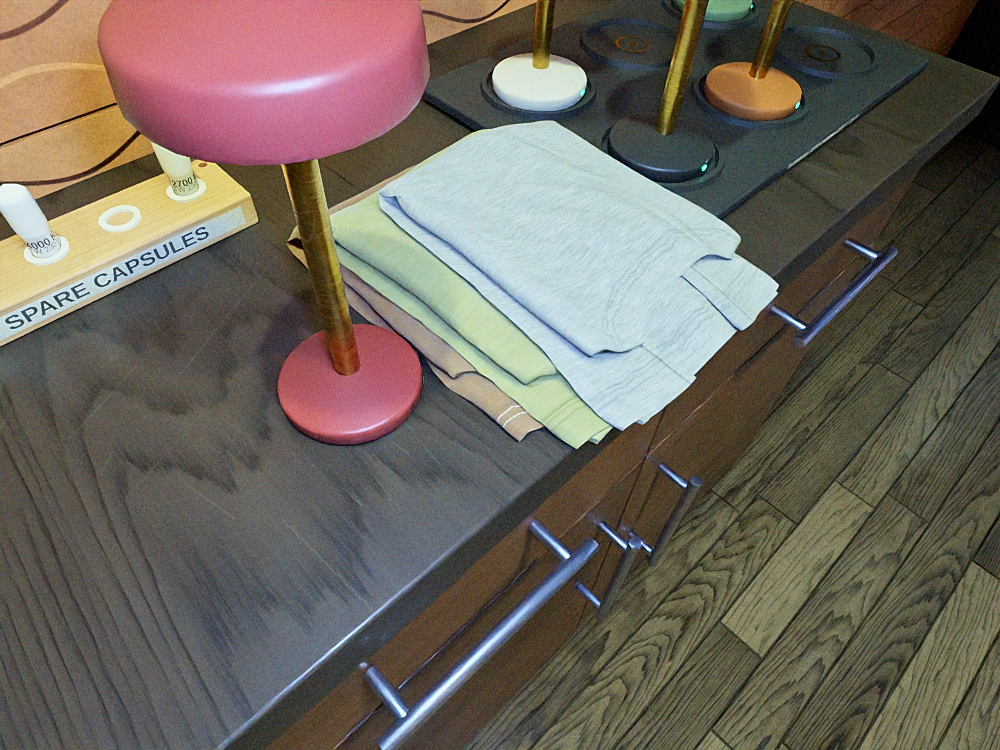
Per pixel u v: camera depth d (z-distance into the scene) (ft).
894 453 4.485
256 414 1.147
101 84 1.471
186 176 1.361
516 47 1.934
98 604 0.935
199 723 0.844
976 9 6.439
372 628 0.948
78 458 1.082
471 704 2.350
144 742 0.829
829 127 1.707
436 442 1.122
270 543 1.000
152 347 1.236
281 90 0.584
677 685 3.518
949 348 5.110
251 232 1.450
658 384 1.172
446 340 1.191
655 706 3.450
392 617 0.981
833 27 2.084
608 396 1.130
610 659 3.604
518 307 1.194
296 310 1.306
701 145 1.547
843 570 3.948
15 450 1.088
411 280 1.201
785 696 3.497
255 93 0.580
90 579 0.957
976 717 3.456
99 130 1.525
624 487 1.963
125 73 0.597
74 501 1.034
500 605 1.735
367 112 0.638
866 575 3.932
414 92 0.685
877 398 4.778
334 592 0.956
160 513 1.025
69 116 1.464
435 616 1.371
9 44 1.311
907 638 3.706
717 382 2.012
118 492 1.046
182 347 1.238
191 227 1.357
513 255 1.231
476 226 1.263
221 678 0.879
